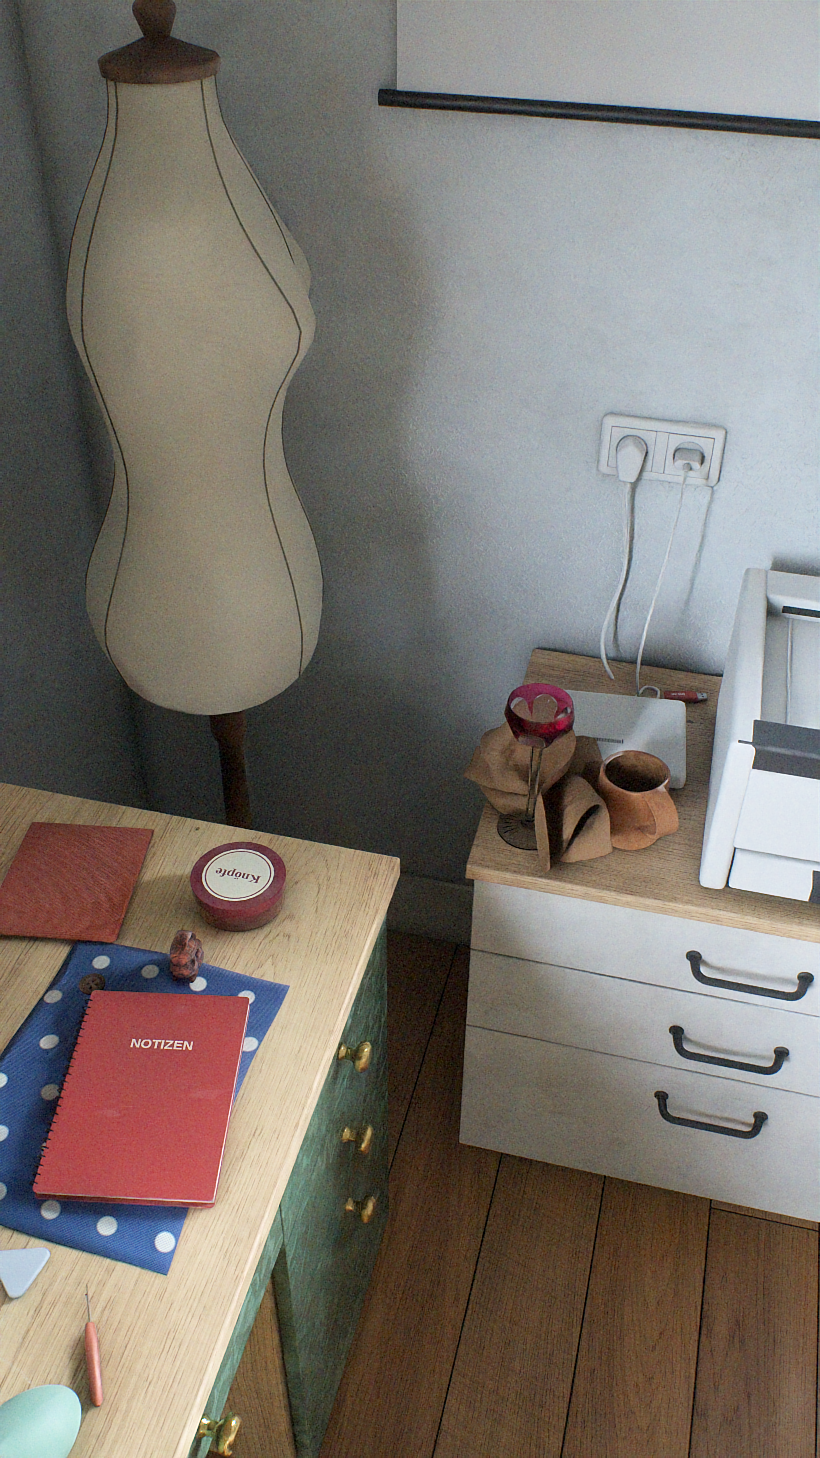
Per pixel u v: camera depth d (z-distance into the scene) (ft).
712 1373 5.362
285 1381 4.409
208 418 4.061
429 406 5.284
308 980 3.926
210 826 4.466
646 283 4.742
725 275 4.650
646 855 4.785
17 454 5.239
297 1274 3.992
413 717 6.363
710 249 4.606
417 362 5.175
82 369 5.594
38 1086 3.608
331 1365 4.916
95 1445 2.847
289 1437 4.653
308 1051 3.717
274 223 4.076
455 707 6.255
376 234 4.886
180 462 4.188
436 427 5.337
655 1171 5.694
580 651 5.859
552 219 4.683
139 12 3.653
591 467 5.270
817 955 4.605
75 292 3.954
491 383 5.151
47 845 4.348
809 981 4.666
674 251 4.643
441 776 6.563
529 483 5.389
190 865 4.314
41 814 4.507
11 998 3.858
